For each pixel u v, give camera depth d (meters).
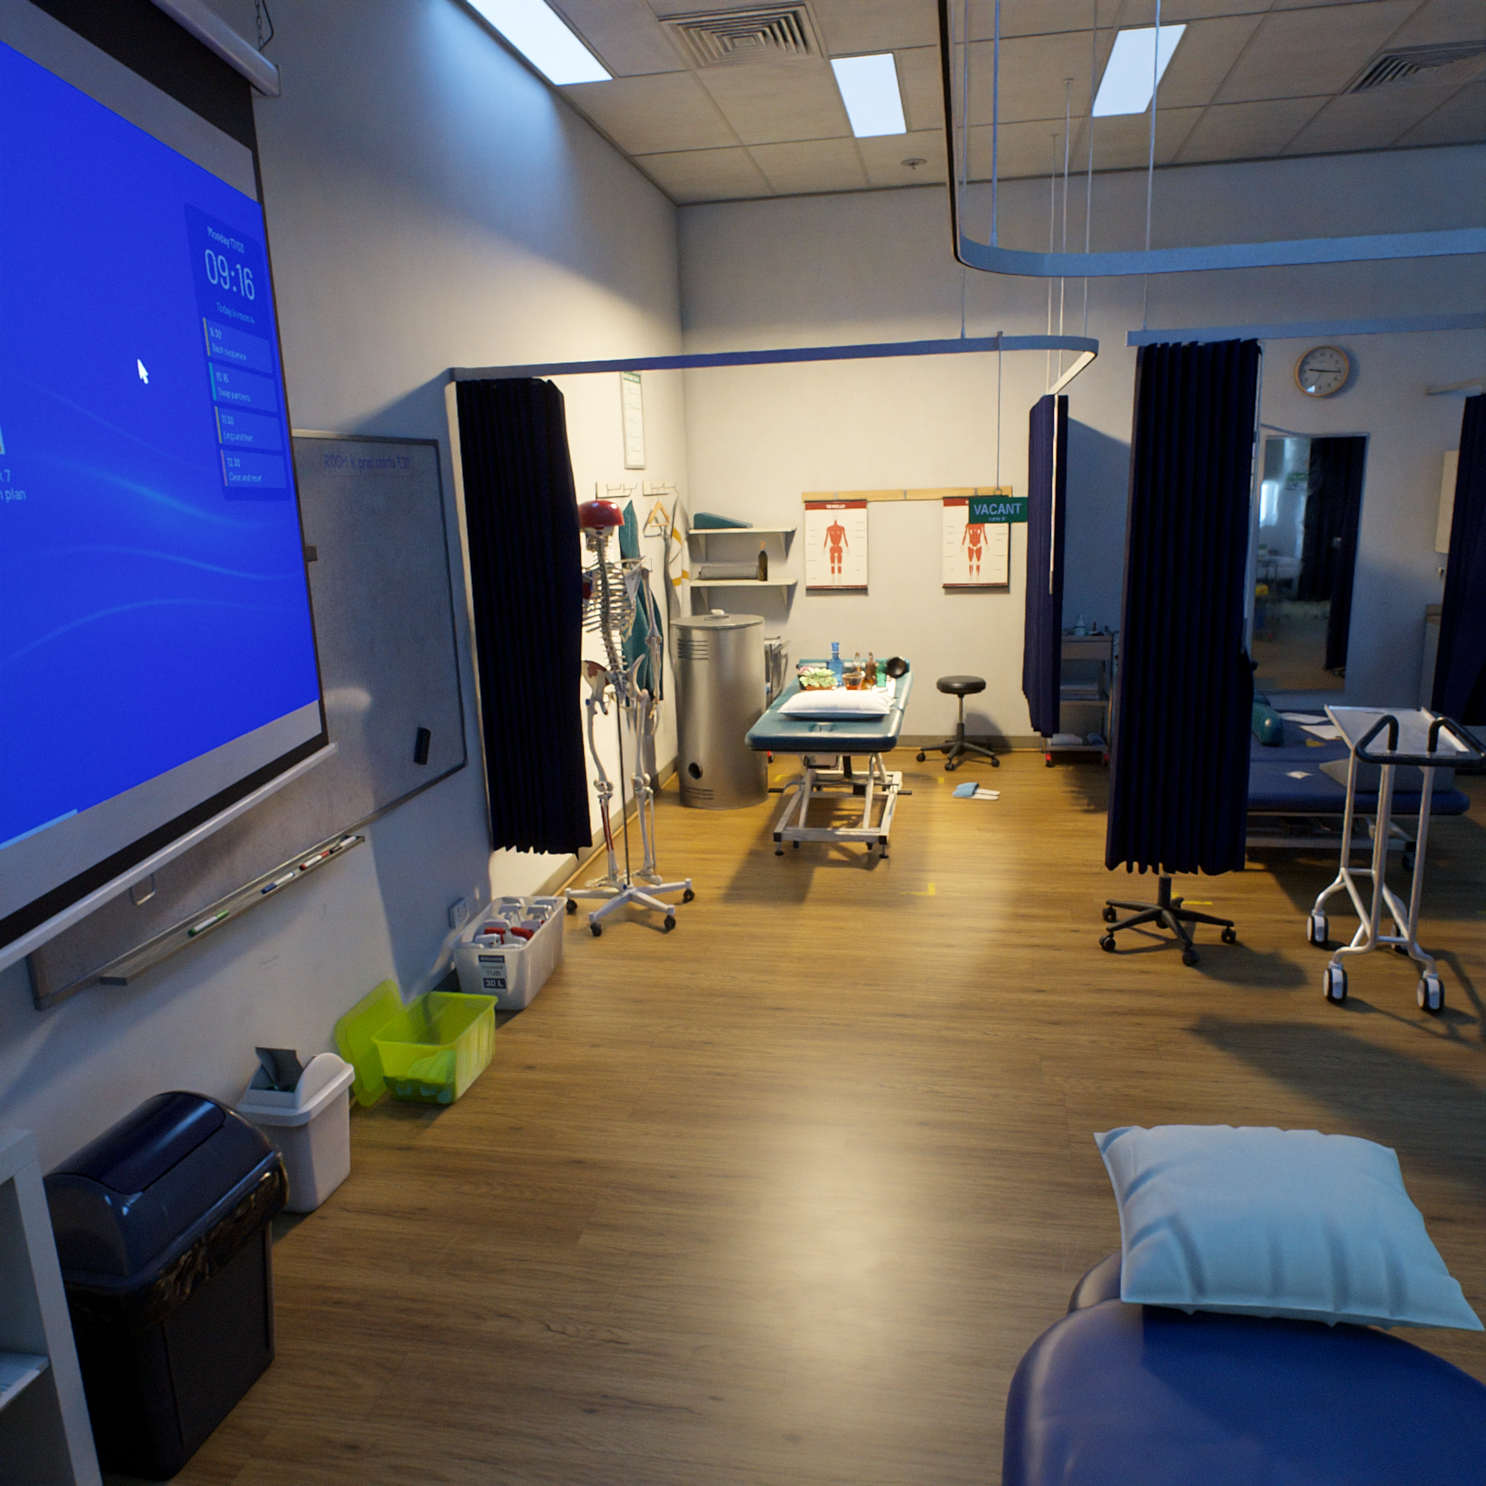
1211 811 3.971
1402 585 7.136
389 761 3.745
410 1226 2.938
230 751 2.593
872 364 7.399
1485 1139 3.165
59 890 1.943
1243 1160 1.699
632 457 6.449
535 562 4.228
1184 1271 1.585
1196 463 3.772
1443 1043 3.694
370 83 3.607
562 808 4.439
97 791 2.063
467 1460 2.222
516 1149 3.267
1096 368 7.164
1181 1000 4.052
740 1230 2.881
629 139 5.982
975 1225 2.871
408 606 3.861
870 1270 2.720
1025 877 5.340
